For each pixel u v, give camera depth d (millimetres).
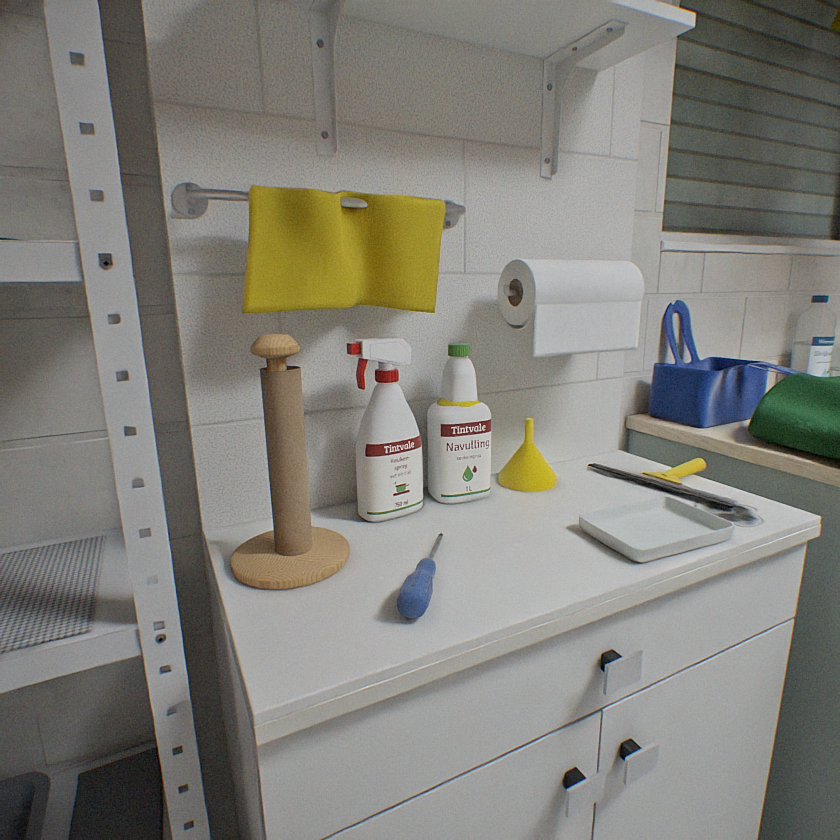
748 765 865
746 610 766
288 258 681
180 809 589
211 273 709
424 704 528
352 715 492
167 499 798
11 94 628
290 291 680
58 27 413
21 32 621
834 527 856
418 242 756
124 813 721
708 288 1240
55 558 667
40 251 438
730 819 875
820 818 928
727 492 881
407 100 780
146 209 713
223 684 780
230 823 955
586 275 843
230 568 661
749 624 777
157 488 512
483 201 868
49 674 505
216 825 943
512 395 972
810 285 1418
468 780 578
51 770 801
